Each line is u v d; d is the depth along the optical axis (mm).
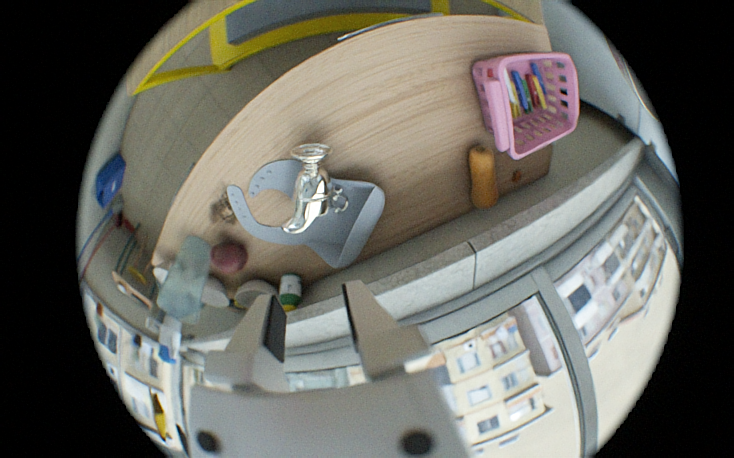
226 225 287
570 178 317
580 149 335
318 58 146
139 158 416
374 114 220
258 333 50
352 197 314
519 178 348
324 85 176
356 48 146
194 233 272
